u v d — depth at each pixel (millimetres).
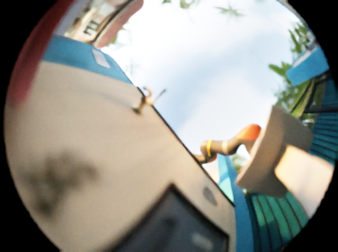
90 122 202
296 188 78
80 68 275
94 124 210
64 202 59
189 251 112
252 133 510
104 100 296
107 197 125
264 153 253
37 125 73
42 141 75
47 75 119
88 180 120
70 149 125
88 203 91
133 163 229
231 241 172
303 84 1280
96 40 4519
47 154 76
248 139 529
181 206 237
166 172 293
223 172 952
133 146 270
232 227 255
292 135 197
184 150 500
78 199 82
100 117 240
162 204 206
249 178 273
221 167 1095
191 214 232
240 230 259
